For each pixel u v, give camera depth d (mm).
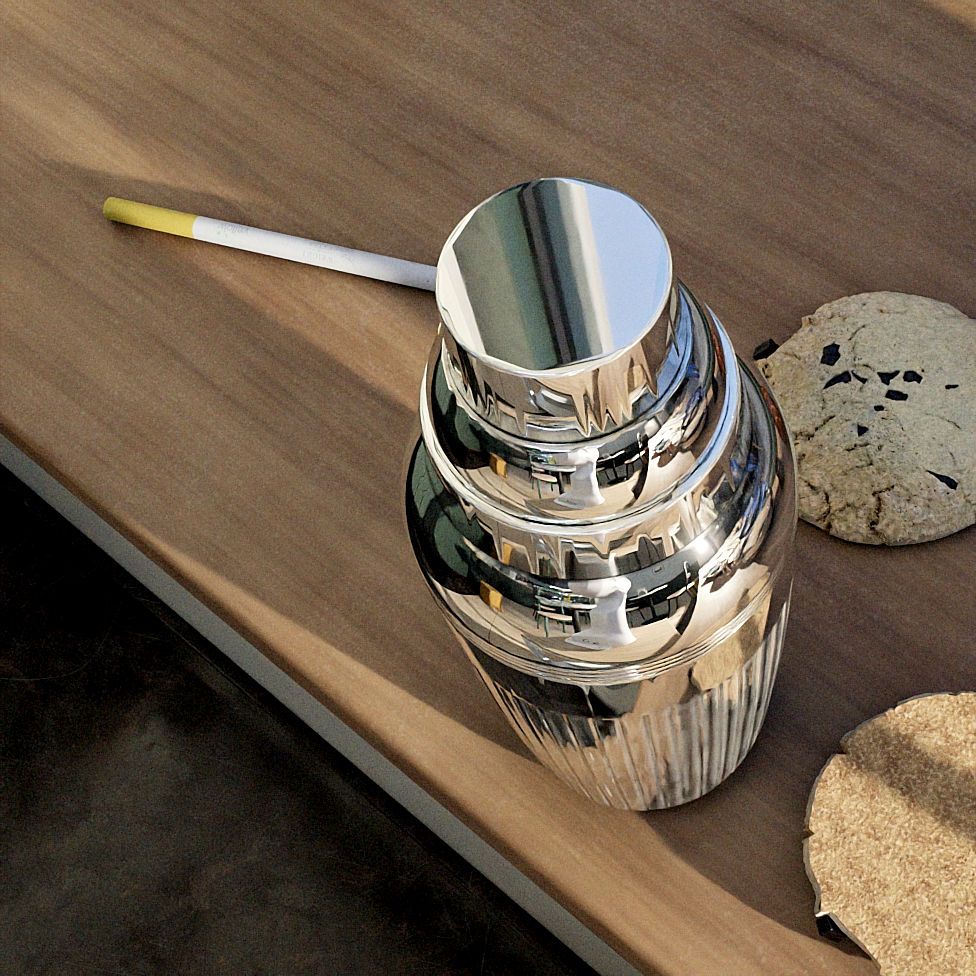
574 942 935
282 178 630
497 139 623
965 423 529
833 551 532
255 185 631
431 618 543
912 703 489
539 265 316
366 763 988
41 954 1109
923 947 462
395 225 613
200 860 1121
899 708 489
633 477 330
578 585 354
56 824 1147
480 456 333
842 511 527
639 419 325
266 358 596
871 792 481
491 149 622
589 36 638
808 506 531
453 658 535
